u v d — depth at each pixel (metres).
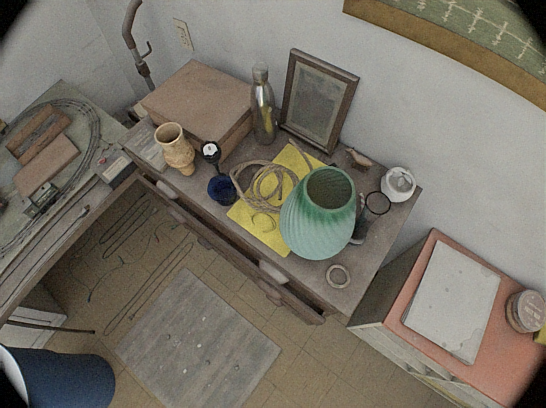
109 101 1.683
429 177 0.746
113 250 1.660
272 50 0.764
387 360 1.347
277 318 1.462
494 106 0.490
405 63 0.551
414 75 0.558
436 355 0.718
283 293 0.825
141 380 1.336
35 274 0.900
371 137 0.779
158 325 1.458
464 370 0.694
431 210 0.840
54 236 0.956
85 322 1.472
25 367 0.792
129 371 1.359
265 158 0.852
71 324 1.467
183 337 1.429
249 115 0.832
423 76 0.547
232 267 1.591
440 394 1.134
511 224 0.662
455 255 0.829
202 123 0.794
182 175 0.836
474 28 0.404
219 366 1.363
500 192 0.620
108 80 1.598
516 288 0.781
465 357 0.699
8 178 1.071
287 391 1.307
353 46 0.599
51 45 1.212
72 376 1.005
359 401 1.270
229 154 0.864
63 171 1.069
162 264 1.613
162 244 1.667
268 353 1.384
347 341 1.398
